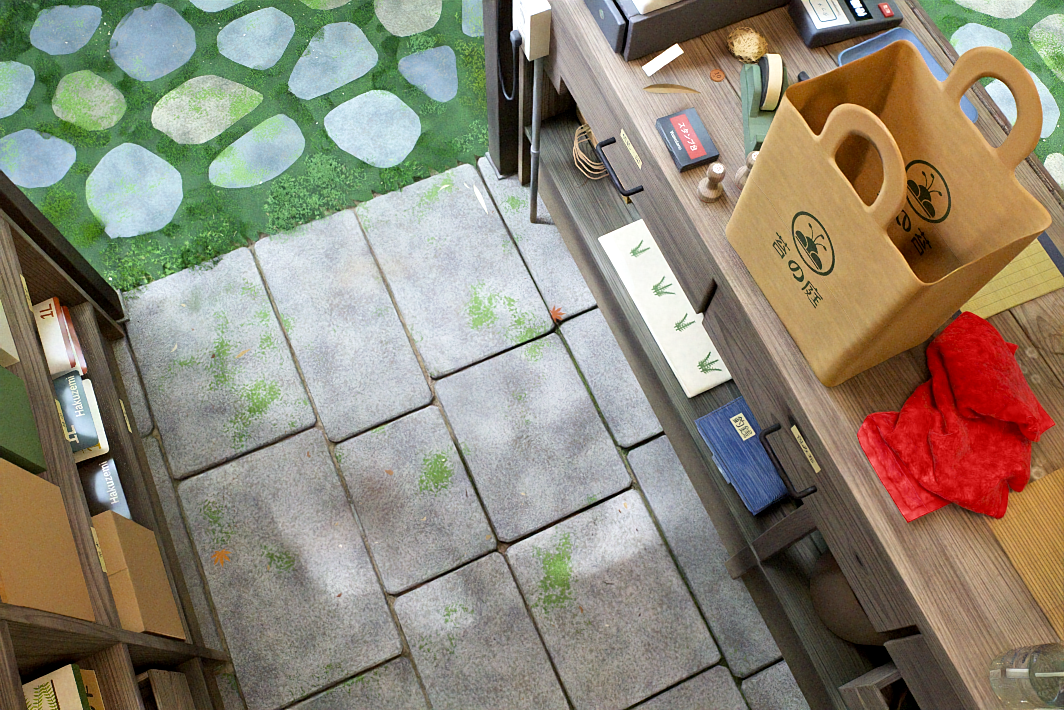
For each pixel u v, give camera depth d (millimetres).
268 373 2107
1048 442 1206
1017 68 918
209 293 2179
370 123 2366
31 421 1471
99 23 2467
